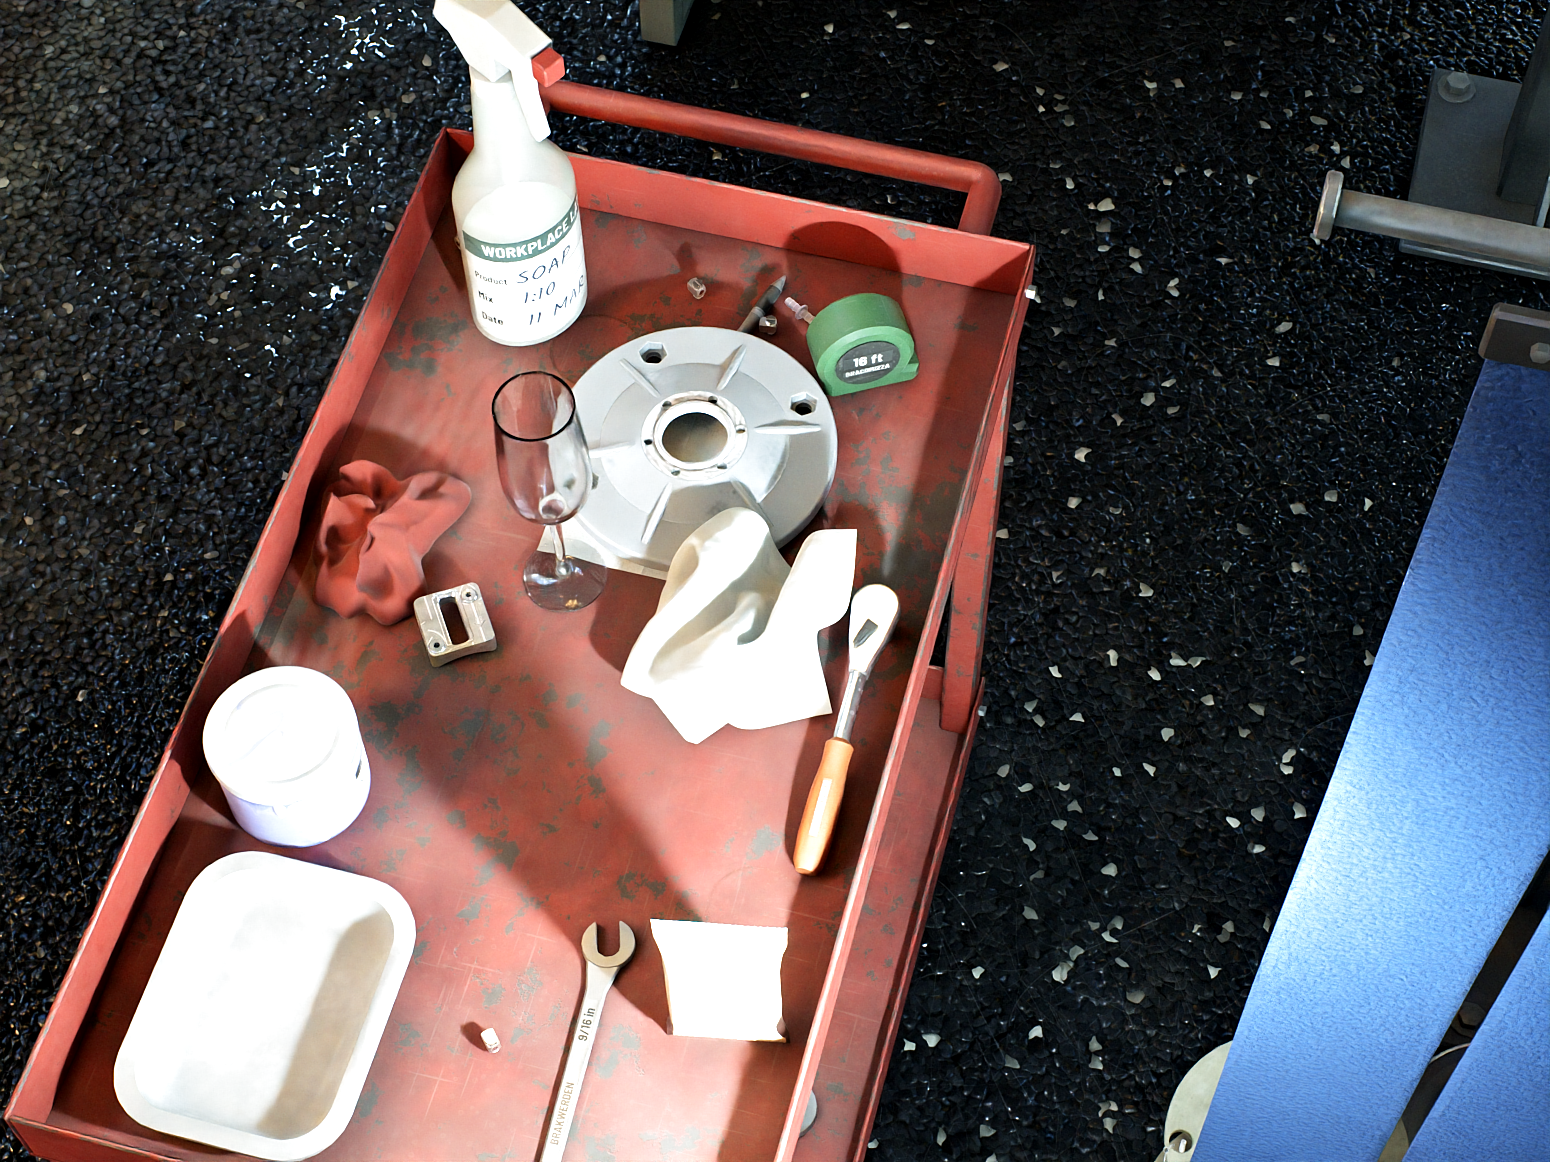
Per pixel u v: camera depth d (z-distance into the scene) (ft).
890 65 10.247
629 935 5.470
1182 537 9.076
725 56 10.281
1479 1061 5.204
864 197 9.895
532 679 5.822
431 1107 5.298
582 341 6.317
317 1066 5.333
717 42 10.320
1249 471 9.219
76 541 9.111
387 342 6.321
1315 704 8.723
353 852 5.602
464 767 5.707
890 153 6.443
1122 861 8.425
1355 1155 5.772
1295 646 8.841
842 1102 7.460
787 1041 5.356
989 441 6.132
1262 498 9.159
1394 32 10.314
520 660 5.848
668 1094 5.308
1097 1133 7.946
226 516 9.160
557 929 5.502
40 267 9.755
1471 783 4.326
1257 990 5.202
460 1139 5.262
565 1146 5.252
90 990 5.366
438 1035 5.380
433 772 5.702
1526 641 3.941
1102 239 9.777
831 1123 7.427
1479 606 3.897
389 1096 5.311
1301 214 9.832
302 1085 5.312
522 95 5.619
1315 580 8.979
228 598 8.982
